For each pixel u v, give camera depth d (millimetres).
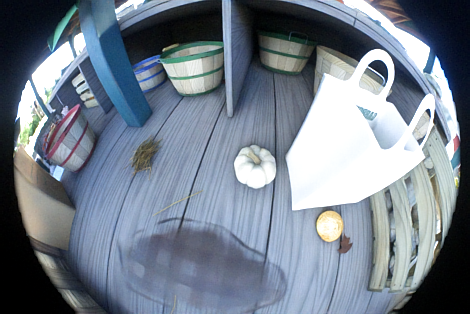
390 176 147
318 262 207
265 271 208
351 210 266
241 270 211
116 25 142
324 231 224
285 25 645
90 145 345
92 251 174
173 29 742
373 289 97
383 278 92
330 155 169
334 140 159
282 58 566
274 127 418
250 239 248
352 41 476
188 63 366
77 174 308
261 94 524
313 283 179
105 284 127
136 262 196
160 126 425
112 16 105
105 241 206
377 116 189
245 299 172
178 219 267
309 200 210
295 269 205
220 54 401
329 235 216
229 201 293
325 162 181
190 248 233
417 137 278
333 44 640
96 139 398
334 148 160
